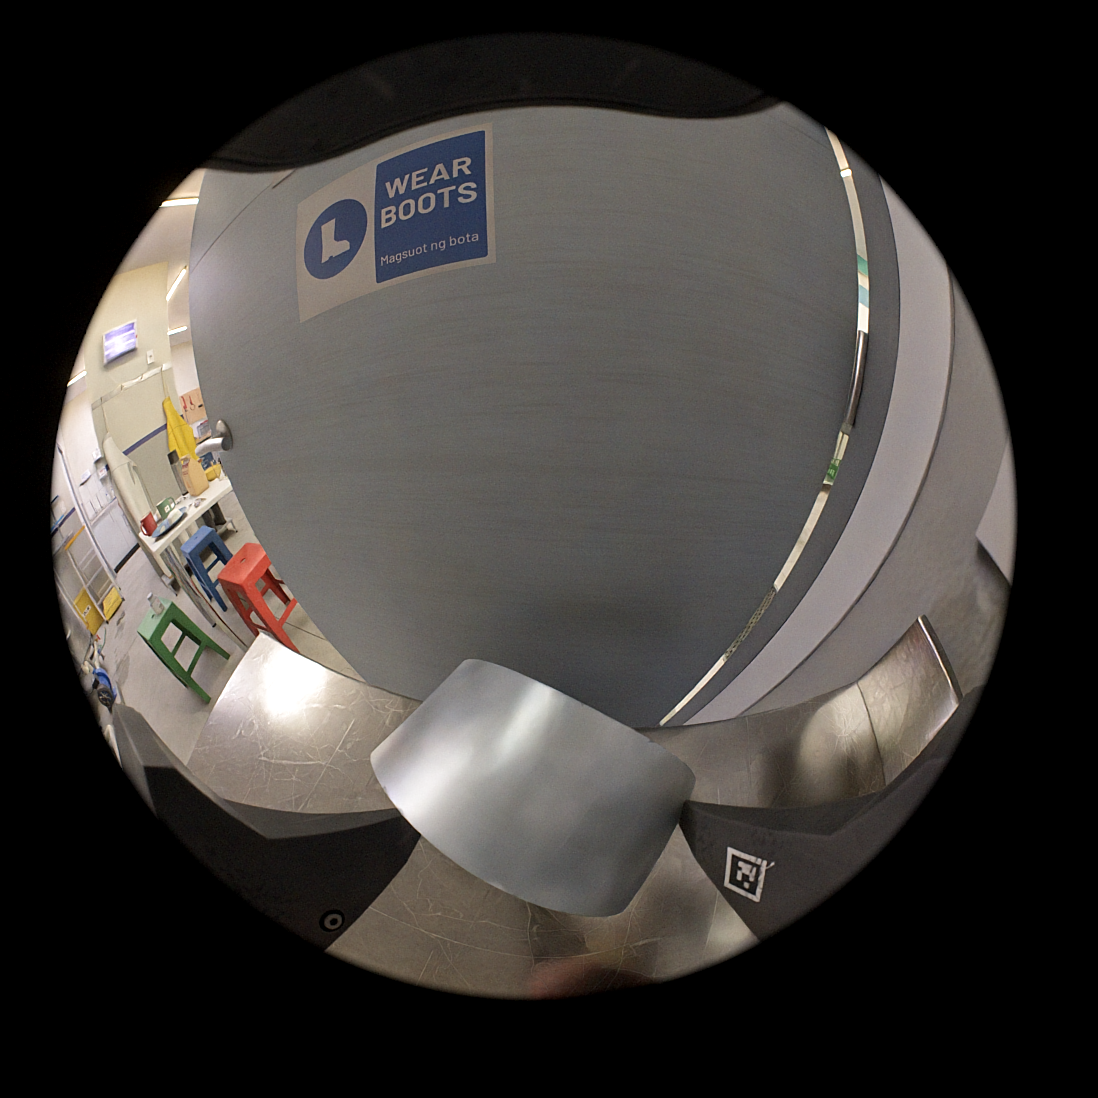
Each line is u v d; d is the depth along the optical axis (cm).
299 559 38.1
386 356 19.6
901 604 8.7
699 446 20.5
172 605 54.8
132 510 67.3
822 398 15.3
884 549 11.1
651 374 18.2
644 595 30.4
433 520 28.5
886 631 9.7
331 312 17.3
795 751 8.9
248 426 24.8
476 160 9.8
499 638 39.1
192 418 257.2
